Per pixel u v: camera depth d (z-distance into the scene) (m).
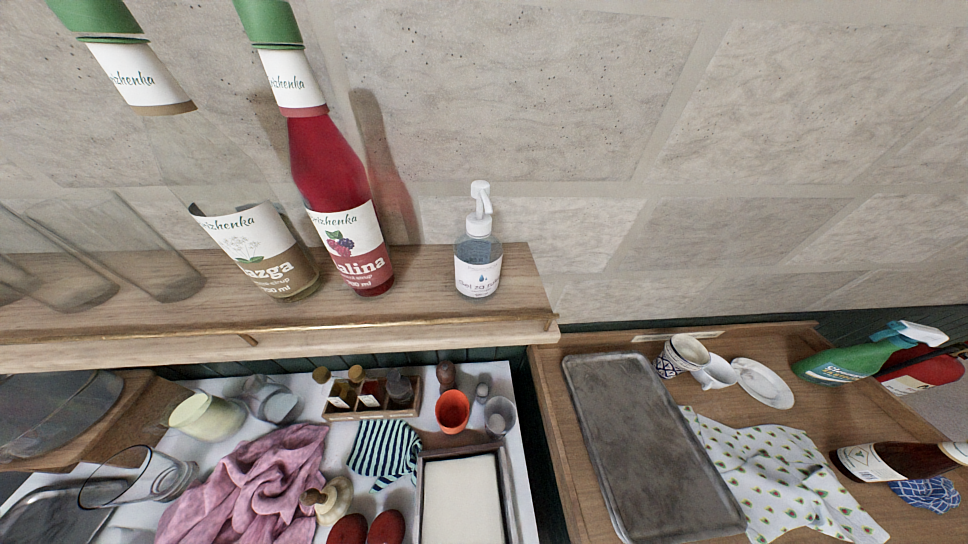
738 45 0.282
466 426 0.668
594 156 0.361
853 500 0.486
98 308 0.323
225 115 0.291
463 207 0.405
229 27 0.241
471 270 0.300
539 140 0.338
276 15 0.164
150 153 0.312
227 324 0.312
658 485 0.499
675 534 0.442
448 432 0.592
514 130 0.327
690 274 0.583
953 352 0.815
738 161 0.383
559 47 0.271
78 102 0.271
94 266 0.379
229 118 0.293
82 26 0.154
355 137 0.320
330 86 0.280
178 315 0.320
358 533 0.476
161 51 0.249
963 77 0.324
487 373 0.777
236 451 0.609
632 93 0.307
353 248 0.278
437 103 0.298
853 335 0.920
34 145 0.296
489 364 0.799
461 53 0.268
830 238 0.530
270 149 0.321
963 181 0.447
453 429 0.568
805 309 0.752
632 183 0.399
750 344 0.777
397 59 0.267
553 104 0.309
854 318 0.797
